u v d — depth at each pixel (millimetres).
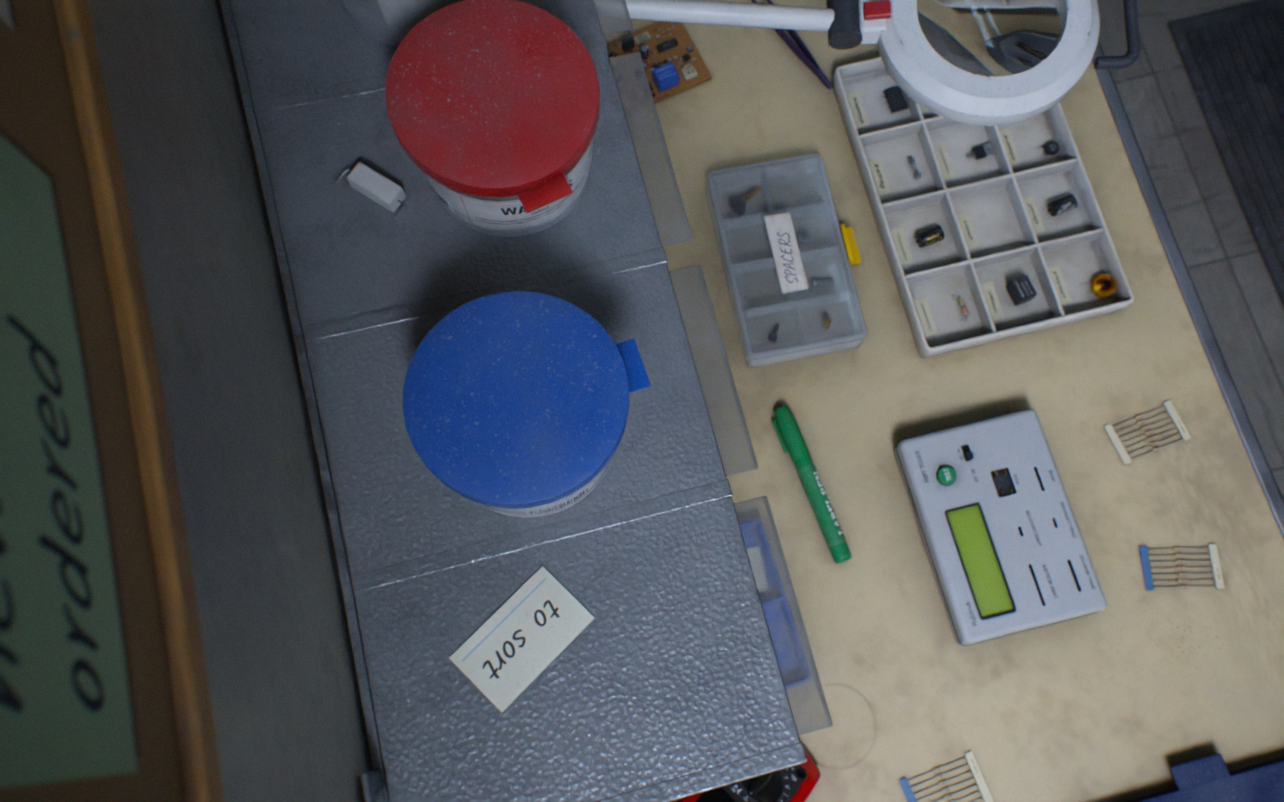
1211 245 1957
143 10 431
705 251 1054
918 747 951
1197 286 1937
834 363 1032
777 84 1101
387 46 559
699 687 489
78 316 268
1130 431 1029
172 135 422
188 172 429
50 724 213
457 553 498
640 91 1084
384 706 481
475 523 502
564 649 490
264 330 480
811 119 1093
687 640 494
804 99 1098
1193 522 1011
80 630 231
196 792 264
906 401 1026
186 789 264
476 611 493
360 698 492
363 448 508
